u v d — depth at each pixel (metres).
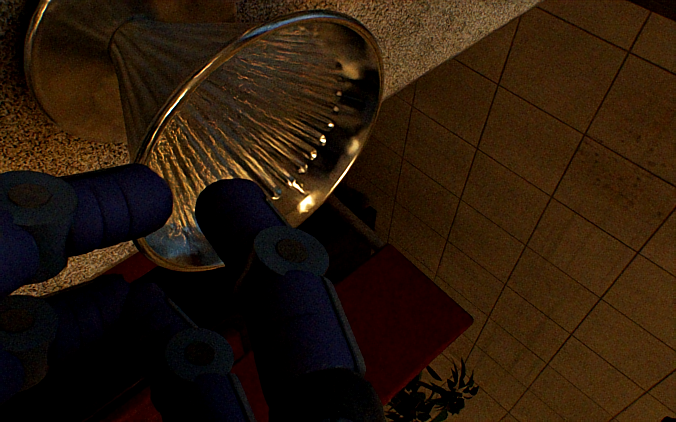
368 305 0.848
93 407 1.120
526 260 1.150
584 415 1.306
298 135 0.278
